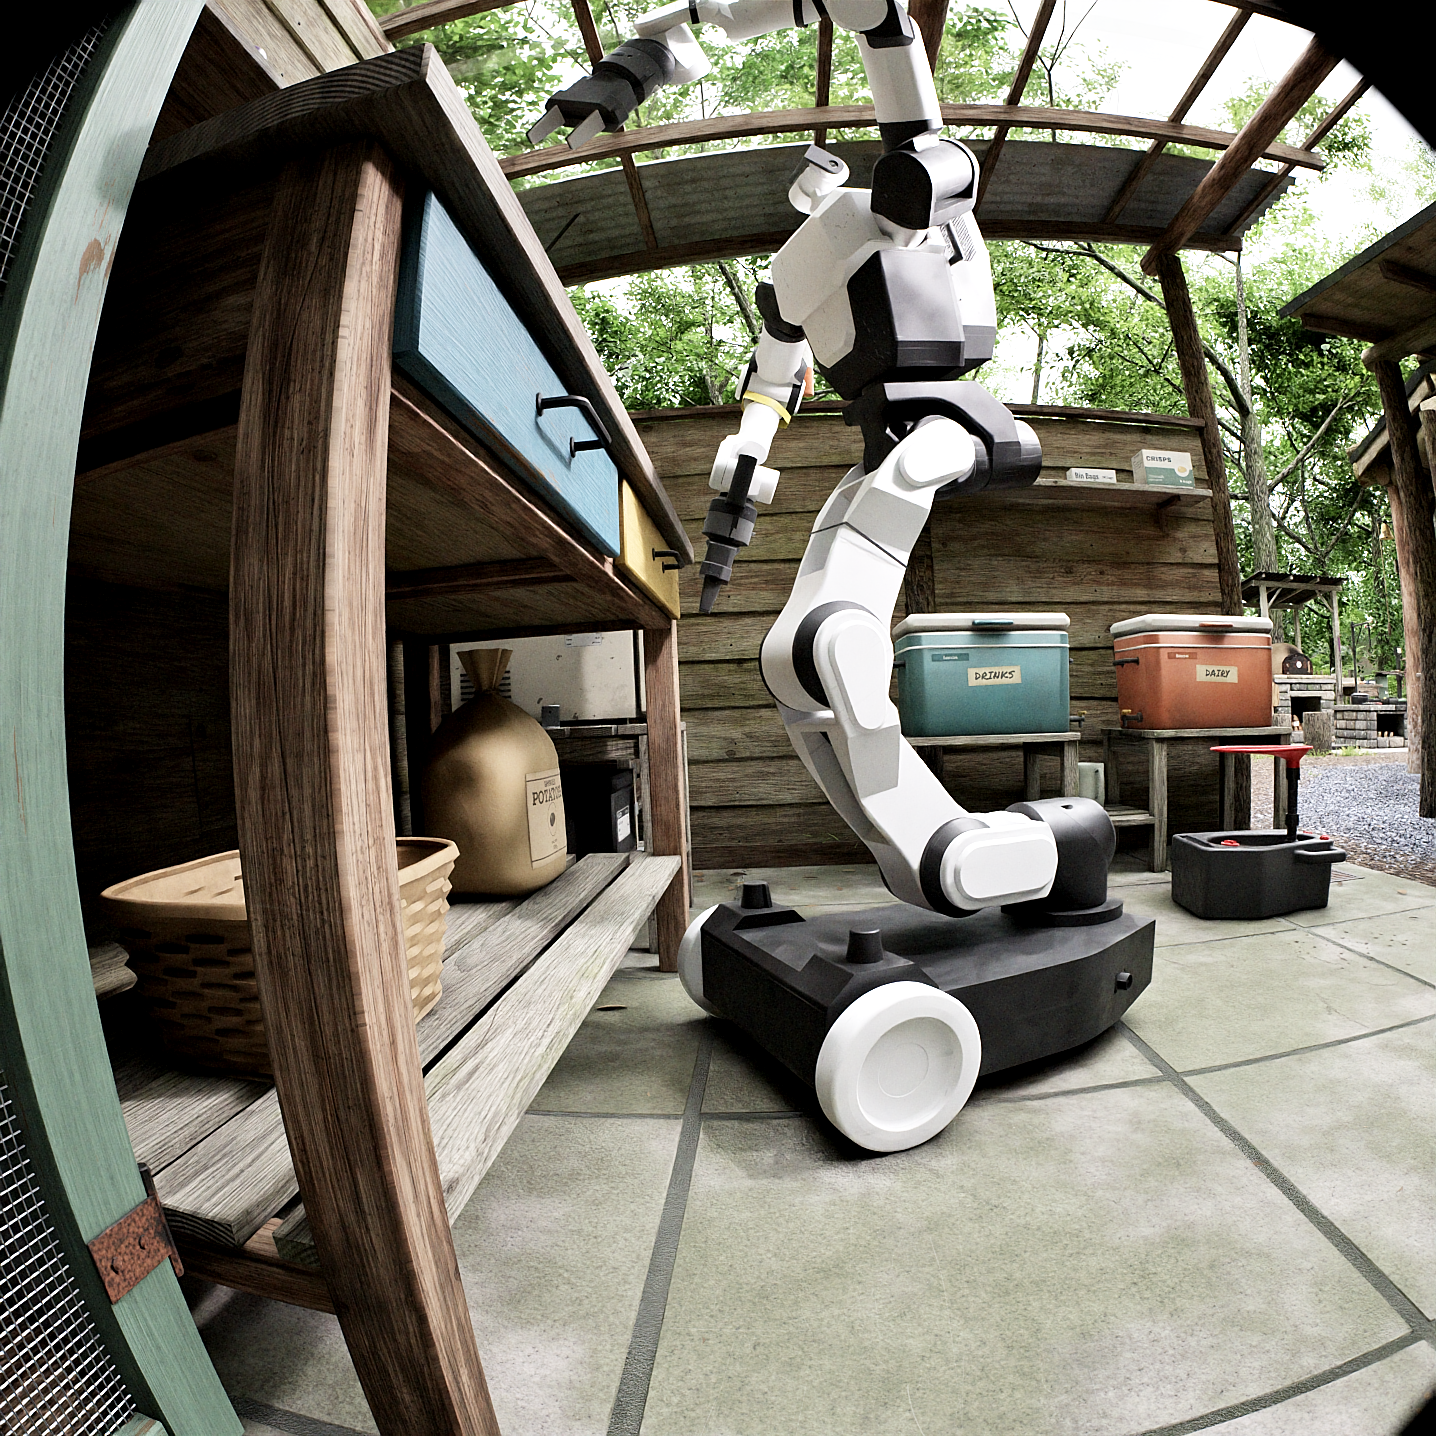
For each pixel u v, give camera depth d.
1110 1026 1.229
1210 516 2.748
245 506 0.349
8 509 0.230
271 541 0.348
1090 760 2.860
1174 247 2.597
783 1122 1.030
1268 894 1.692
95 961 0.826
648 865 1.612
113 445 0.416
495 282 0.516
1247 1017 1.157
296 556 0.348
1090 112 1.962
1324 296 2.529
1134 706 2.497
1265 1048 1.027
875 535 1.133
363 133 0.332
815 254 1.092
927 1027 0.939
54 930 0.259
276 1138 0.495
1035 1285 0.625
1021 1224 0.731
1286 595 9.893
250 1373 0.500
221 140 0.308
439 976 0.817
